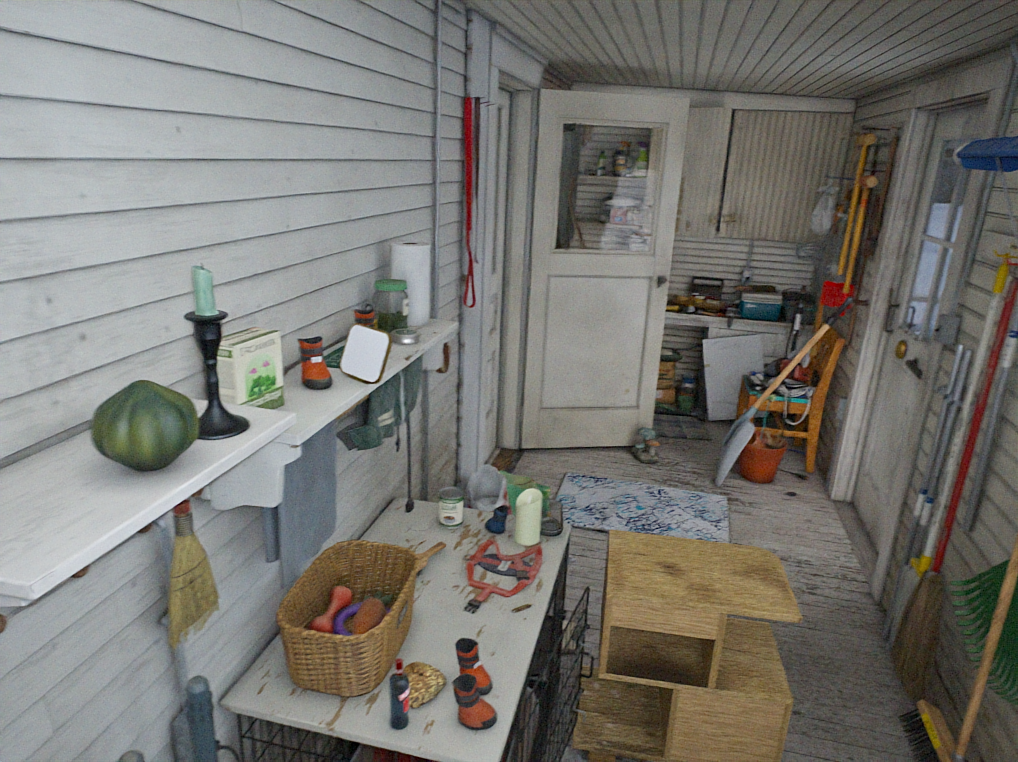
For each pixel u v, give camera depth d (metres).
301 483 1.455
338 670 1.451
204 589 1.229
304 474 1.461
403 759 2.032
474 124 2.672
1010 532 1.988
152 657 1.245
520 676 1.563
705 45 2.866
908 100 3.383
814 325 4.617
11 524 0.776
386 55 1.904
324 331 1.736
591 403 4.277
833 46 2.649
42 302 0.943
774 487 3.991
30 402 0.945
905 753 2.209
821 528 3.562
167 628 1.271
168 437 0.878
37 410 0.955
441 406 2.760
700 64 3.438
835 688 2.471
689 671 2.033
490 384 4.025
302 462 1.446
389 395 1.859
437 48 2.234
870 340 3.567
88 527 0.777
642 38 2.820
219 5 1.219
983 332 2.144
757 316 4.837
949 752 1.966
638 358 4.233
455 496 2.141
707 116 4.531
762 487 3.984
